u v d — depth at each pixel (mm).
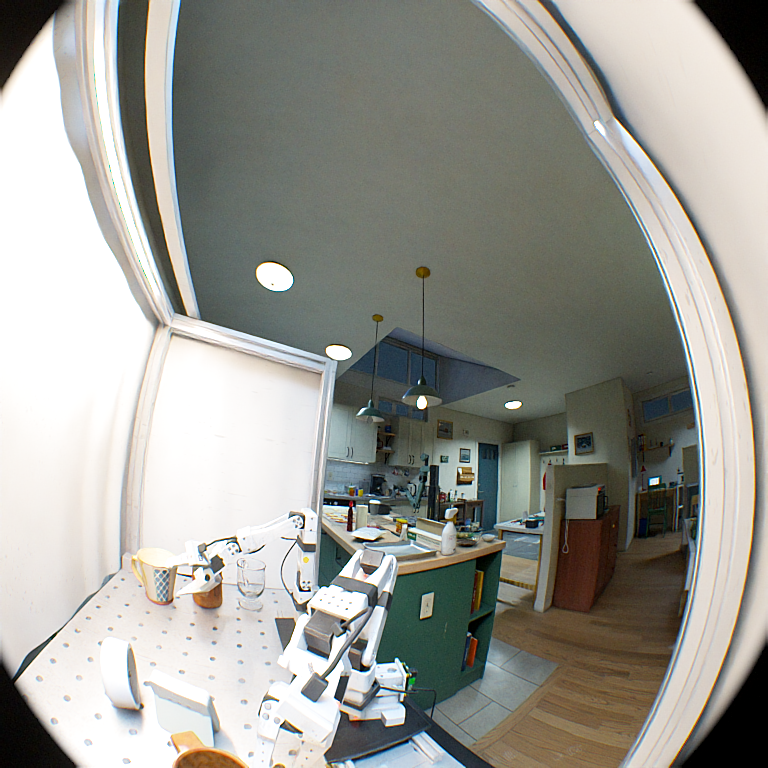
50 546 114
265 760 73
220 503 615
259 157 1117
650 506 2860
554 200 1151
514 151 972
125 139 671
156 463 544
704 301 68
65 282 168
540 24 72
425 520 1457
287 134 1013
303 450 781
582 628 1185
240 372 732
